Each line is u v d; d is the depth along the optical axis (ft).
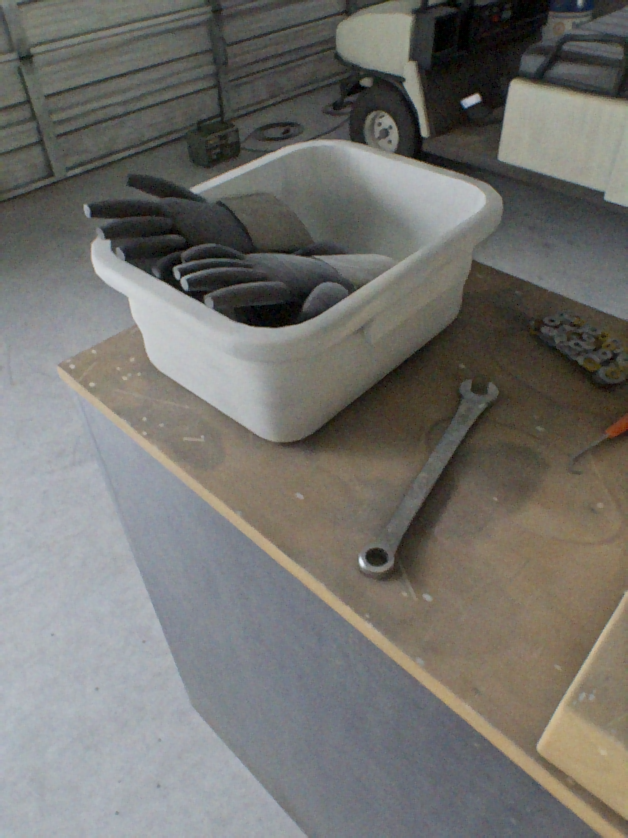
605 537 1.665
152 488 2.223
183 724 4.683
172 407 2.078
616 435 1.912
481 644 1.464
